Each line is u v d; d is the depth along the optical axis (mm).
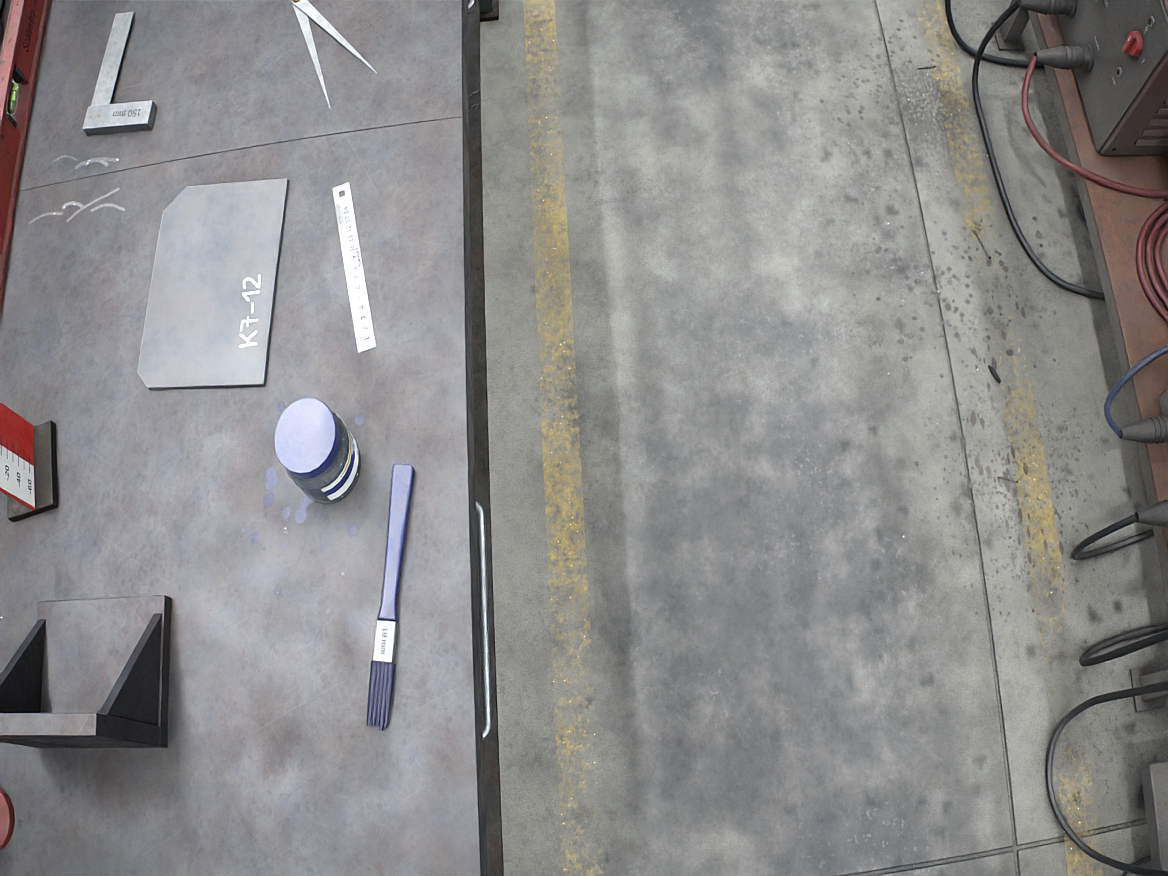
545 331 1810
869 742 1572
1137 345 1568
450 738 784
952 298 1788
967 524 1665
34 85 1005
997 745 1555
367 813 770
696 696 1611
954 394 1739
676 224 1859
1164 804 1352
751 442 1729
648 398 1762
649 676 1625
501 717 1618
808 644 1624
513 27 2014
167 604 817
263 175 946
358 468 853
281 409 873
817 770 1565
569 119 1939
